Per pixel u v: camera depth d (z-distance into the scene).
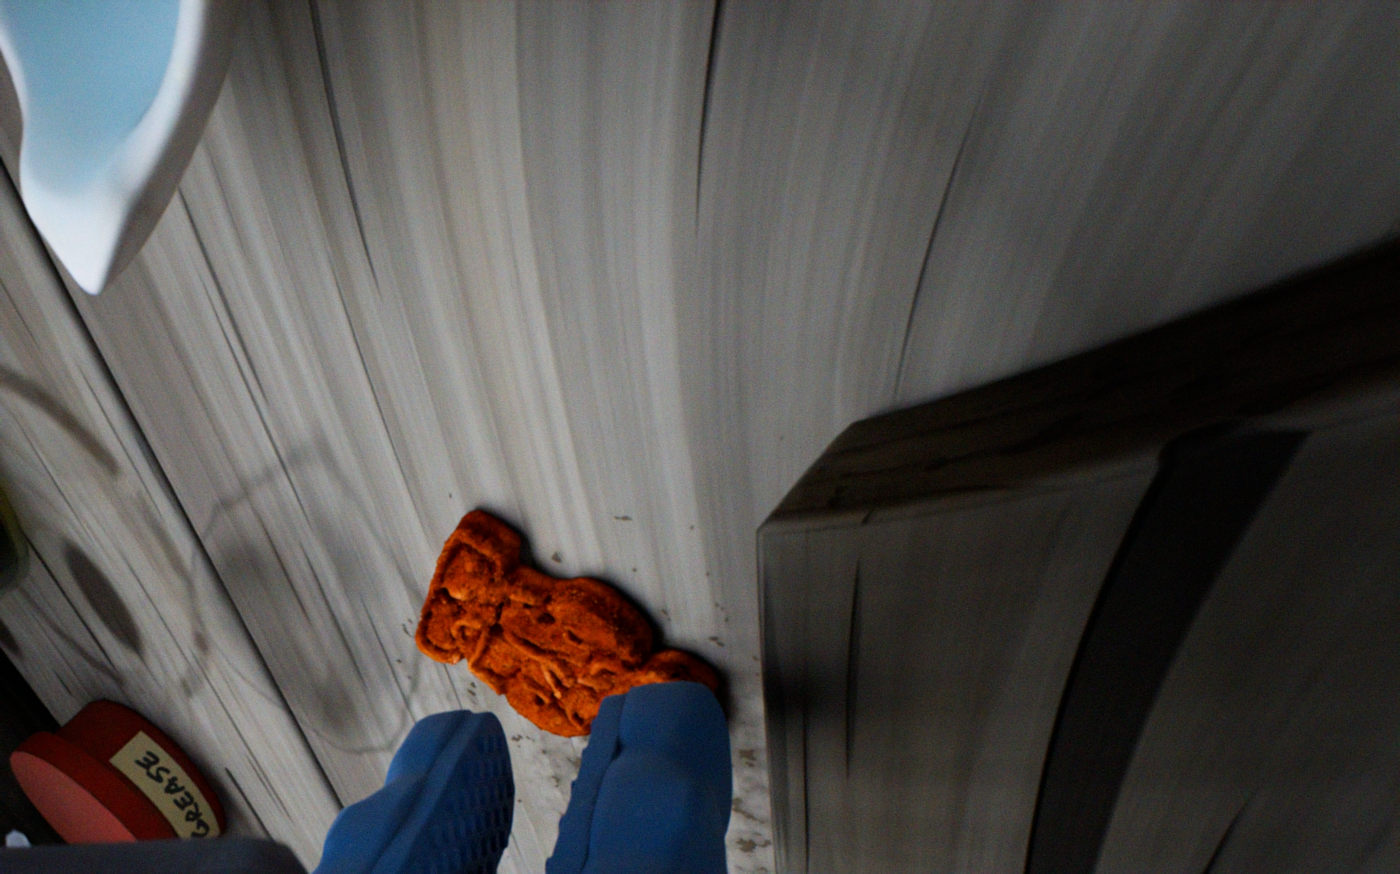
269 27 0.126
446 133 0.118
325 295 0.143
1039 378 0.099
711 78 0.102
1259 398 0.086
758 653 0.138
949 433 0.099
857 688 0.110
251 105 0.133
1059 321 0.100
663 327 0.115
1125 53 0.093
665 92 0.104
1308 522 0.086
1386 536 0.086
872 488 0.098
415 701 0.205
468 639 0.169
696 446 0.122
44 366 0.209
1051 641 0.097
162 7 0.120
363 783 0.250
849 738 0.115
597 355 0.122
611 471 0.132
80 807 0.326
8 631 0.357
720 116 0.103
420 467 0.155
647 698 0.109
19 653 0.367
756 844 0.167
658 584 0.141
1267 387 0.086
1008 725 0.104
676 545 0.134
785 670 0.113
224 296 0.157
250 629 0.231
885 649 0.104
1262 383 0.087
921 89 0.096
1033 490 0.090
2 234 0.187
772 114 0.101
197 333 0.168
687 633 0.144
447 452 0.149
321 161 0.130
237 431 0.179
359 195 0.129
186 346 0.172
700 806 0.087
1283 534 0.087
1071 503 0.089
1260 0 0.090
